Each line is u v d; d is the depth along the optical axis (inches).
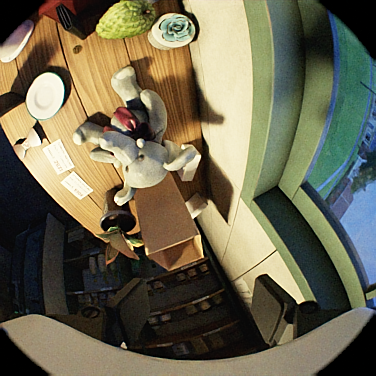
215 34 6.27
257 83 5.85
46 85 6.93
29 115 7.76
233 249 23.35
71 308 33.40
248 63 5.90
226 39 5.88
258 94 6.26
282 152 8.86
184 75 12.13
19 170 34.17
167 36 6.87
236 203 16.26
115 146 8.31
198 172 22.38
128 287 2.56
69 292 37.20
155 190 16.60
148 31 7.56
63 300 34.38
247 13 2.82
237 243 20.41
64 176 14.41
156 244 12.49
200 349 24.73
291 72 4.54
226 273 37.01
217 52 7.52
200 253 18.99
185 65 11.35
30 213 48.66
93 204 19.14
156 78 11.55
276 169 10.06
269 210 10.68
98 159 12.60
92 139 11.99
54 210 55.30
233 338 30.80
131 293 2.39
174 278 49.38
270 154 8.47
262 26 2.93
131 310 2.11
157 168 9.86
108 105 11.70
